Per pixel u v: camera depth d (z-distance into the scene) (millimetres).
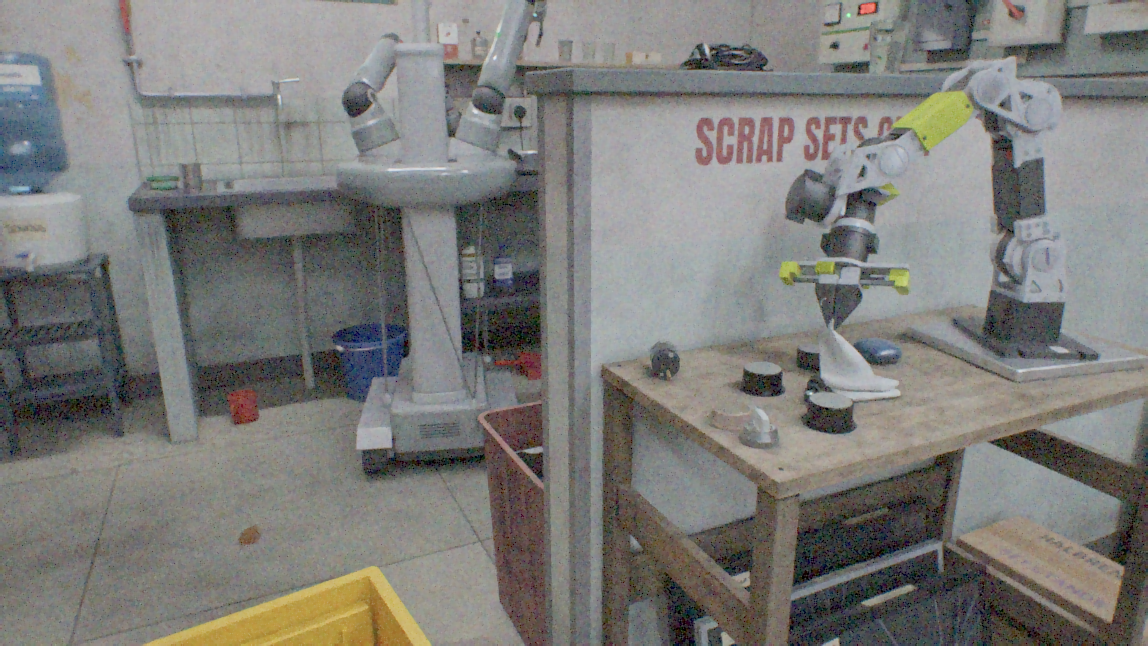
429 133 2083
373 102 2250
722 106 1027
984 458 1500
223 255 2916
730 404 847
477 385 2436
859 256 980
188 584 1778
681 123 1006
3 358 2688
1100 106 1380
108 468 2353
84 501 2155
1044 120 961
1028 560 1392
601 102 948
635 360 1054
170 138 2730
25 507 2123
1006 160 1006
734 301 1122
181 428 2520
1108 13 2132
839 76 1076
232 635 729
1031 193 997
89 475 2308
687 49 3566
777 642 776
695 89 979
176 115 2720
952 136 1233
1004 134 984
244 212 2482
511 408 1642
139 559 1877
